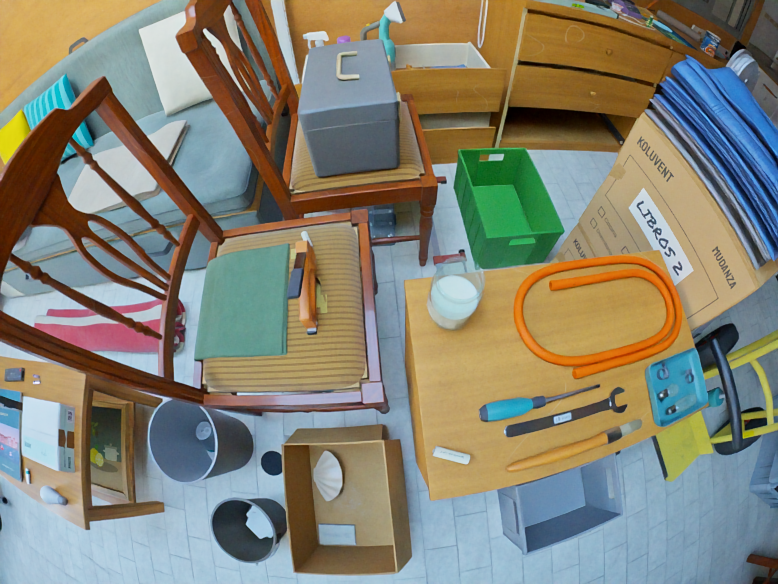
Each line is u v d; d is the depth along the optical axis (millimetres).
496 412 395
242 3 896
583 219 771
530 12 844
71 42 847
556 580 628
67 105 907
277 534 649
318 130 670
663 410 378
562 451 364
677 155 414
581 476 791
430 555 732
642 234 567
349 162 765
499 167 1249
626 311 469
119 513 577
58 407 511
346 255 700
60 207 334
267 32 734
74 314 1133
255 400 585
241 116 563
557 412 408
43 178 292
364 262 716
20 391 575
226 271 686
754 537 405
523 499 784
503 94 1199
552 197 1316
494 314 487
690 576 462
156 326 979
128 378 397
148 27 812
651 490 717
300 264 571
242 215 972
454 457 382
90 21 810
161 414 729
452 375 449
